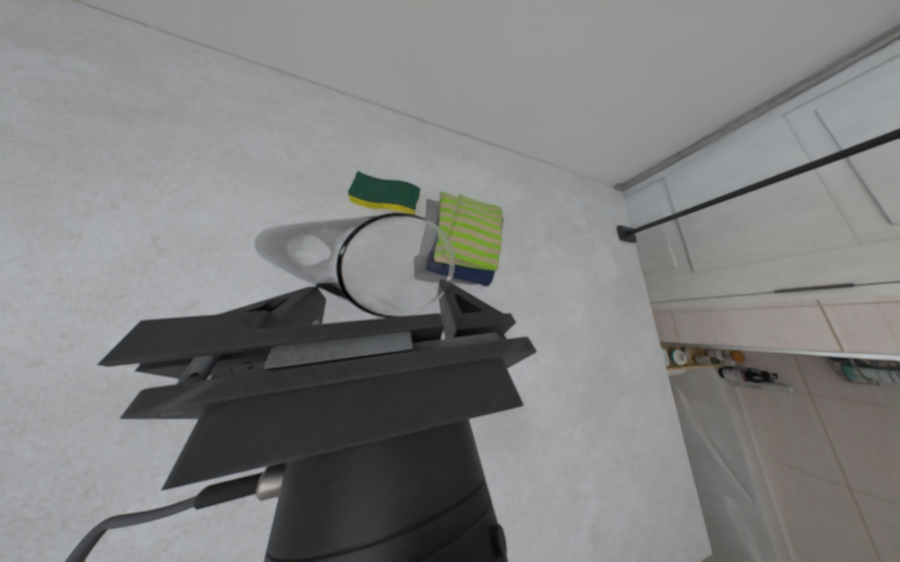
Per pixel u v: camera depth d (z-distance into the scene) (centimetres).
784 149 51.8
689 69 36.6
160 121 29.4
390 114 43.6
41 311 21.4
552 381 39.7
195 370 5.7
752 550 86.1
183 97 31.2
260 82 35.9
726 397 98.8
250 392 5.1
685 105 42.4
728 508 91.5
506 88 39.9
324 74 38.1
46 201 23.6
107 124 27.3
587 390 41.9
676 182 71.0
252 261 28.6
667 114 44.2
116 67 29.3
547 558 31.2
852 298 42.0
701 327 61.0
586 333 45.8
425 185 41.8
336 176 36.0
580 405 40.4
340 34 32.8
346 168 37.0
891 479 70.6
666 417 47.3
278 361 6.0
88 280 23.1
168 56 32.0
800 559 82.9
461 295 11.9
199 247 27.1
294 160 34.3
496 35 32.7
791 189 50.1
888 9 29.5
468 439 6.5
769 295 51.0
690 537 40.8
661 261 72.1
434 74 37.8
